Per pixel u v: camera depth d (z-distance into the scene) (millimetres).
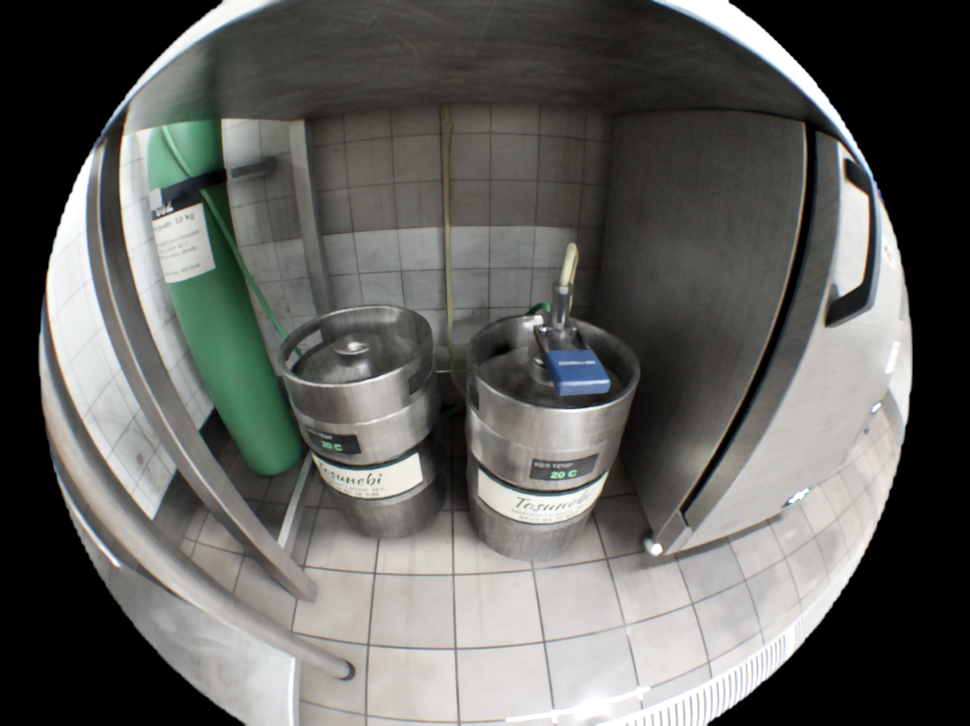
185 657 182
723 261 364
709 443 404
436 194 689
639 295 604
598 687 368
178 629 224
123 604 172
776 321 284
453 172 665
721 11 74
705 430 415
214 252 489
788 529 545
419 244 747
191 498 623
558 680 392
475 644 461
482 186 685
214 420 775
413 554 614
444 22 167
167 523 509
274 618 457
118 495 111
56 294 213
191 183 395
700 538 469
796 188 215
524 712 342
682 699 289
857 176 118
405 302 821
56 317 223
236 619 190
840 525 469
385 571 579
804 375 258
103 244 150
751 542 552
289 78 245
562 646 449
